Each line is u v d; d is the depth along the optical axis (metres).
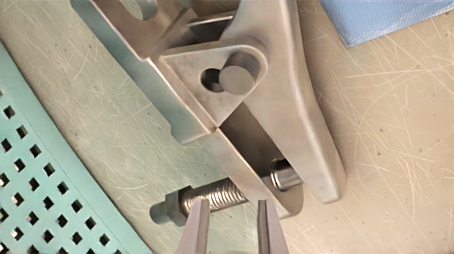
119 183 0.369
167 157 0.310
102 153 0.354
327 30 0.192
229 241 0.336
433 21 0.162
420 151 0.203
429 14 0.160
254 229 0.310
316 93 0.216
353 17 0.180
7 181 0.345
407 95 0.190
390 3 0.167
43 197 0.346
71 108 0.340
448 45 0.164
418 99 0.188
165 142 0.301
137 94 0.286
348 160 0.230
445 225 0.219
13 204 0.324
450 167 0.198
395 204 0.231
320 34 0.196
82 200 0.374
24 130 0.363
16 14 0.307
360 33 0.183
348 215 0.254
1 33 0.335
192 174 0.307
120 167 0.352
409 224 0.233
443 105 0.182
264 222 0.107
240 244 0.331
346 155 0.229
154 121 0.294
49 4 0.279
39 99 0.360
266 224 0.106
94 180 0.387
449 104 0.180
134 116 0.302
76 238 0.383
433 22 0.162
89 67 0.296
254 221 0.304
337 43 0.194
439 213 0.217
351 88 0.204
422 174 0.210
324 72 0.207
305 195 0.263
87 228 0.371
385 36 0.179
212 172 0.295
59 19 0.283
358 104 0.207
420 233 0.233
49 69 0.325
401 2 0.164
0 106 0.331
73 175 0.372
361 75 0.197
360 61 0.193
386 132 0.207
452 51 0.165
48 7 0.281
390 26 0.173
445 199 0.210
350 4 0.177
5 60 0.340
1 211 0.334
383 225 0.244
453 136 0.187
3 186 0.341
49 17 0.287
